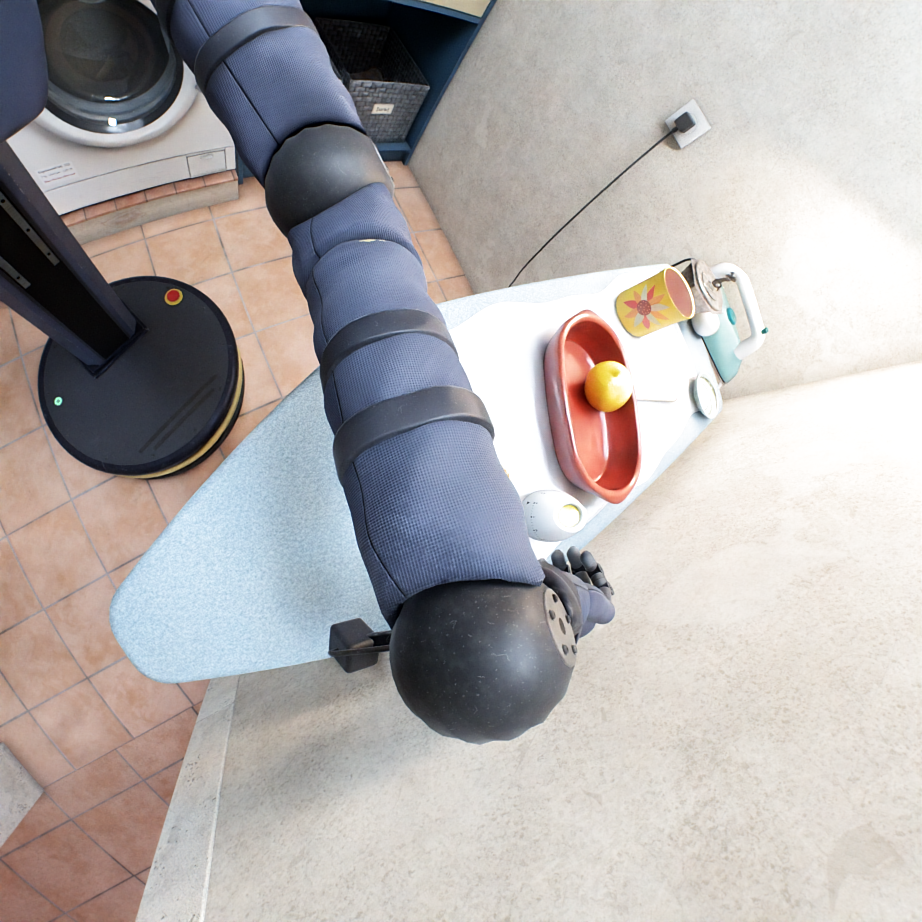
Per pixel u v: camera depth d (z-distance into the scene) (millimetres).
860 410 418
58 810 593
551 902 124
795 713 154
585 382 446
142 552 856
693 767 163
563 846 153
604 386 415
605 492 407
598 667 286
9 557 649
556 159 866
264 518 290
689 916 92
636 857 130
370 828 206
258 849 201
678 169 643
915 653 131
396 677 119
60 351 588
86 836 615
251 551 282
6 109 113
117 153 599
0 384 653
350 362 145
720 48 422
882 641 152
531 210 1036
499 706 99
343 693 401
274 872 179
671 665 247
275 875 176
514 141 929
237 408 935
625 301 511
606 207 842
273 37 125
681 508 471
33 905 472
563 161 855
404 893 150
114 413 656
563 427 400
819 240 495
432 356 148
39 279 349
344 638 190
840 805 98
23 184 240
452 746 266
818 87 349
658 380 575
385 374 137
